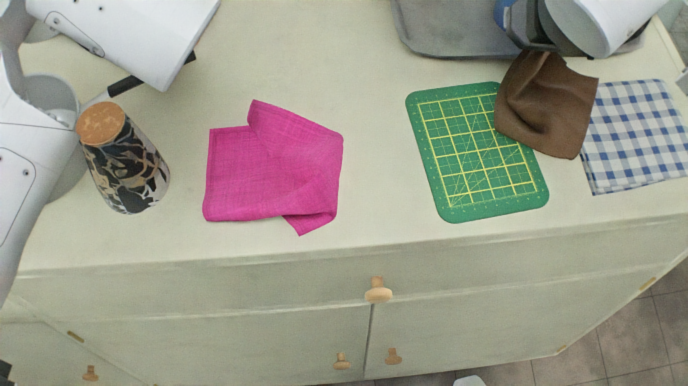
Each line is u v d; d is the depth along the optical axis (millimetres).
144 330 792
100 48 292
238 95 682
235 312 746
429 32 730
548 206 607
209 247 585
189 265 591
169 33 286
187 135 654
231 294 679
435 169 627
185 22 288
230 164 631
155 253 581
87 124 519
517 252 647
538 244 632
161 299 678
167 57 291
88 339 822
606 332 1392
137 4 278
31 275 589
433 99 675
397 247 597
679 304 1422
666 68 711
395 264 639
